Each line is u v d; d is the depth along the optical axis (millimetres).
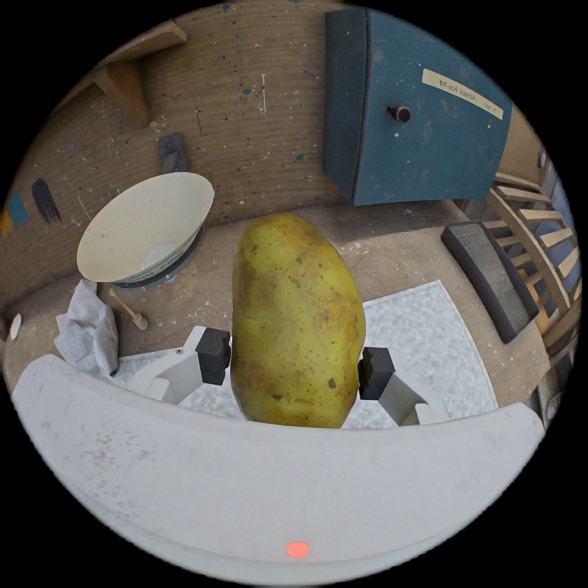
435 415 65
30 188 244
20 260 346
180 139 336
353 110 281
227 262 466
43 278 434
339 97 299
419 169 348
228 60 248
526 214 402
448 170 356
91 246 196
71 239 402
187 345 89
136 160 343
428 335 364
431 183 378
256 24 193
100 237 210
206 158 393
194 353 86
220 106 318
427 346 353
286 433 54
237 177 445
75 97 169
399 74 202
